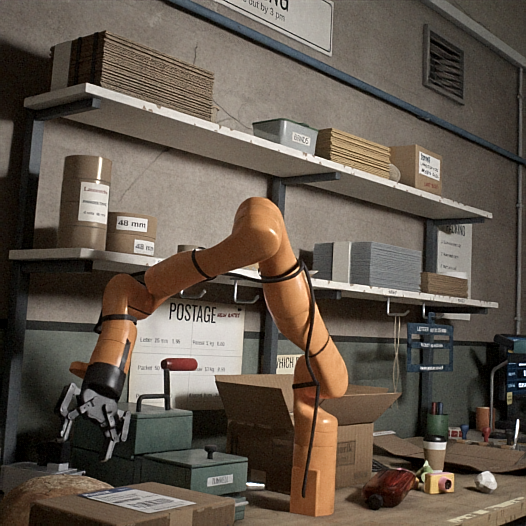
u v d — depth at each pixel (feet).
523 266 13.086
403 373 10.081
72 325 6.336
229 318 7.703
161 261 5.192
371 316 9.586
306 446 5.566
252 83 8.138
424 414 10.173
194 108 6.270
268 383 7.275
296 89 8.687
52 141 6.276
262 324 8.077
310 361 5.692
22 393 5.959
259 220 4.803
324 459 5.551
